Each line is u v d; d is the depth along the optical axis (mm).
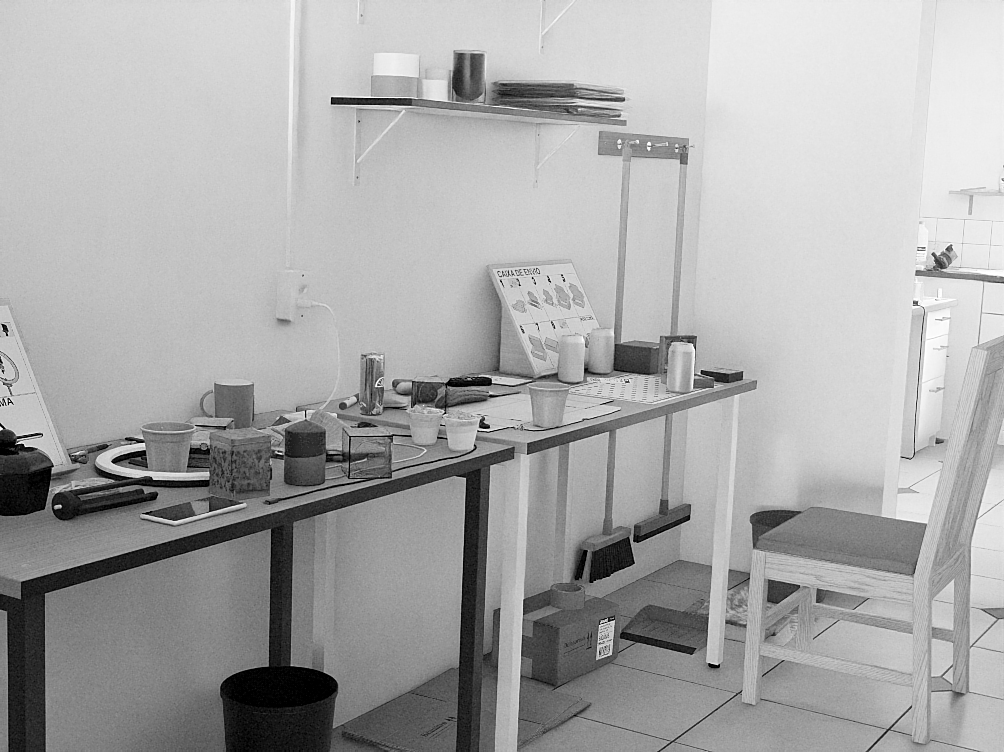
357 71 3265
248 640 3159
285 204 3106
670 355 3605
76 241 2630
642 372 3923
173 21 2773
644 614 4364
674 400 3499
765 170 4777
